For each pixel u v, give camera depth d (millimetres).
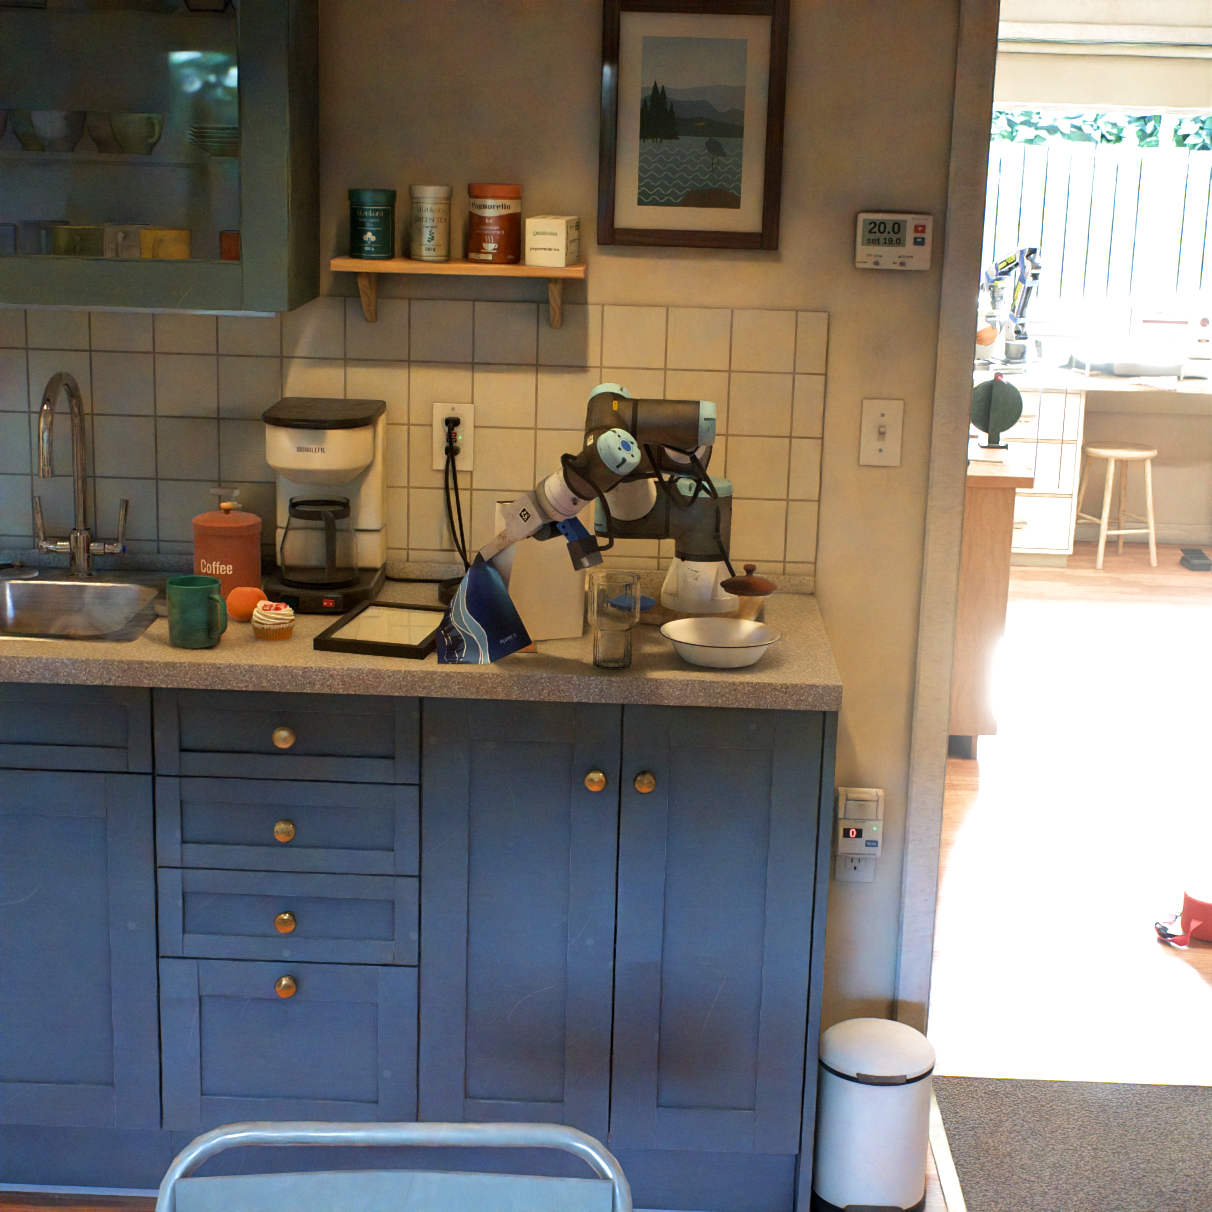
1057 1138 3602
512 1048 3185
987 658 5658
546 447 3515
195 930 3154
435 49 3375
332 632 3120
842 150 3395
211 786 3091
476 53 3375
